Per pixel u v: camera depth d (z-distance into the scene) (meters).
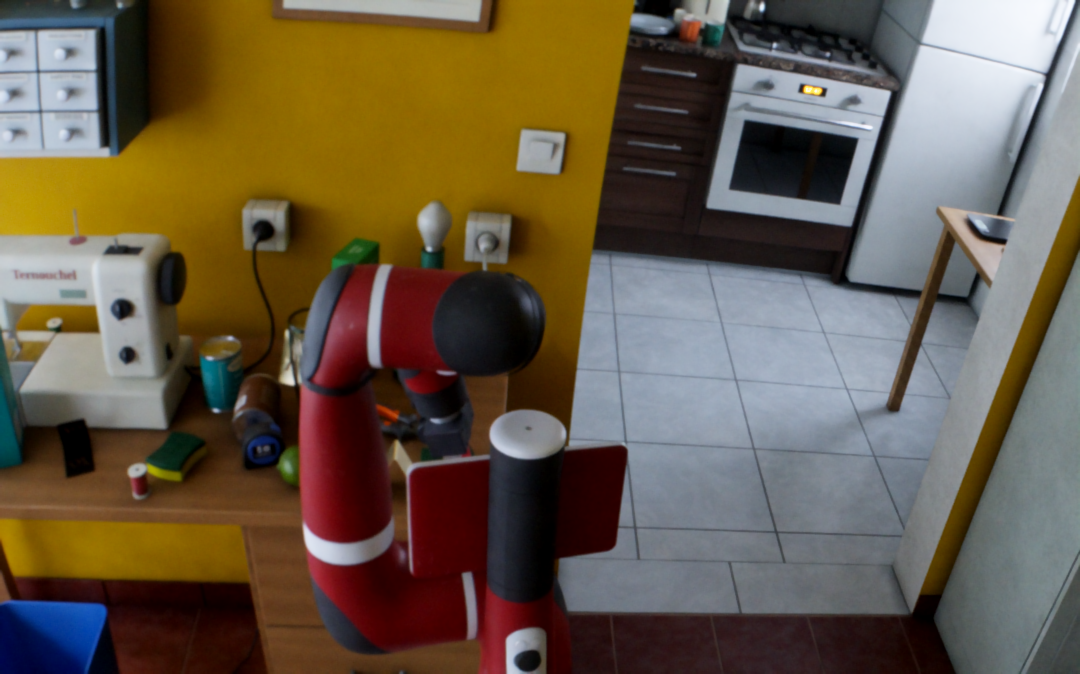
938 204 4.101
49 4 1.109
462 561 1.116
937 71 3.703
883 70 3.780
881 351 3.919
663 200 3.770
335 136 1.522
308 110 1.473
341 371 0.896
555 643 1.255
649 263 3.929
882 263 4.209
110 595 1.911
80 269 1.214
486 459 1.054
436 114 1.568
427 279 0.907
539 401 2.024
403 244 1.702
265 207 1.521
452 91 1.553
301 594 1.487
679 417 3.188
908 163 3.935
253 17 1.331
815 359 3.721
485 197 1.703
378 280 0.883
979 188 4.106
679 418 3.183
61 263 1.195
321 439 0.936
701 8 3.498
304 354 0.891
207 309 1.624
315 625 1.536
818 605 2.729
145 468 1.268
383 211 1.646
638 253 3.942
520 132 1.647
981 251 2.985
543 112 1.638
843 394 3.590
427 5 1.428
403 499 1.475
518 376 1.969
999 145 3.998
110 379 1.334
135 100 1.276
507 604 1.134
